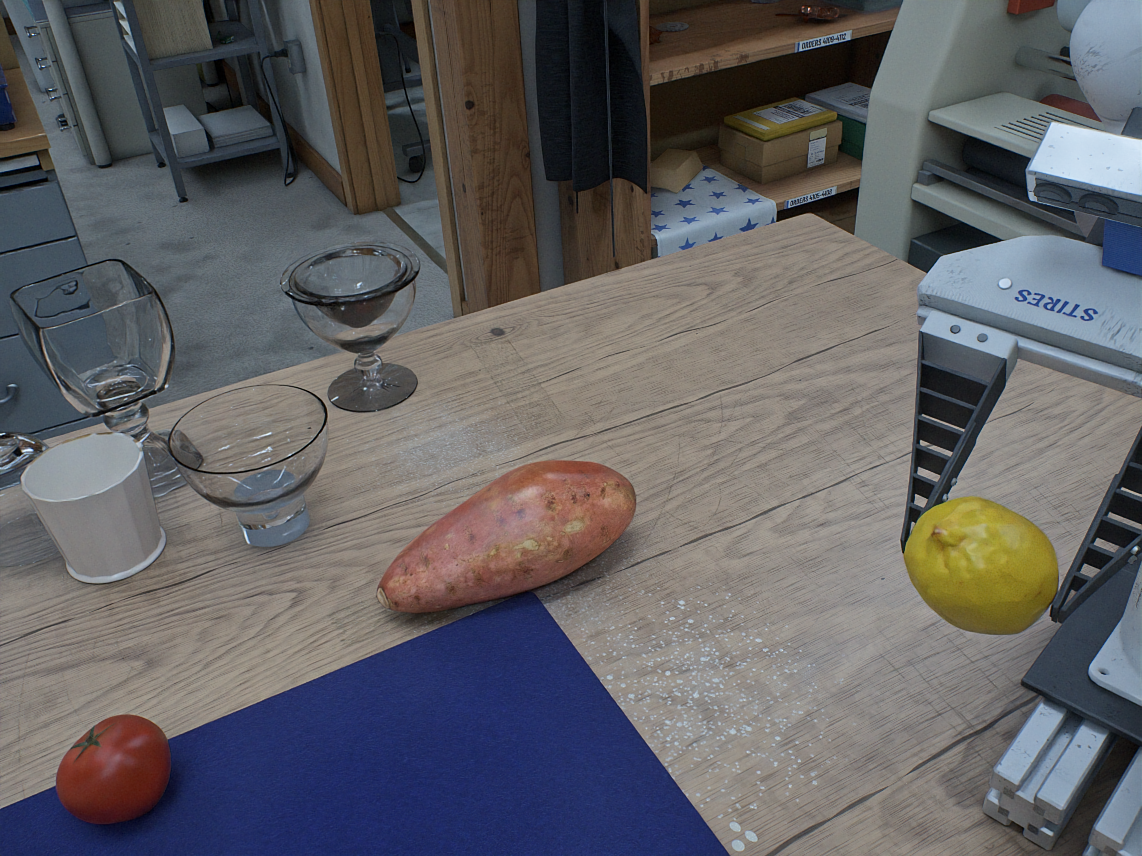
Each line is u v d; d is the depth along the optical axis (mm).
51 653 766
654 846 609
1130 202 411
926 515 419
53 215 1810
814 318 1101
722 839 613
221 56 3601
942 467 457
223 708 714
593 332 1102
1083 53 469
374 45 3355
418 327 2935
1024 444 905
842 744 663
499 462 925
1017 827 610
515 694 707
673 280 1188
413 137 4206
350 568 822
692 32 2308
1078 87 1345
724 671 717
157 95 3565
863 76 2774
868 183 1354
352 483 912
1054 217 1134
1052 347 462
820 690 699
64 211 1815
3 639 780
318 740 684
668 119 2614
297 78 3773
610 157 2071
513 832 621
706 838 611
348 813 638
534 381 1030
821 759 655
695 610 765
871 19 2312
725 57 2143
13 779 676
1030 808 589
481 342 1098
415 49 4097
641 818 624
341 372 1064
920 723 673
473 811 635
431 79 2521
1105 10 460
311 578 816
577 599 781
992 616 402
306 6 3365
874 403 968
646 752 663
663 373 1029
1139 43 446
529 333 1108
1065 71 1211
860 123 2529
